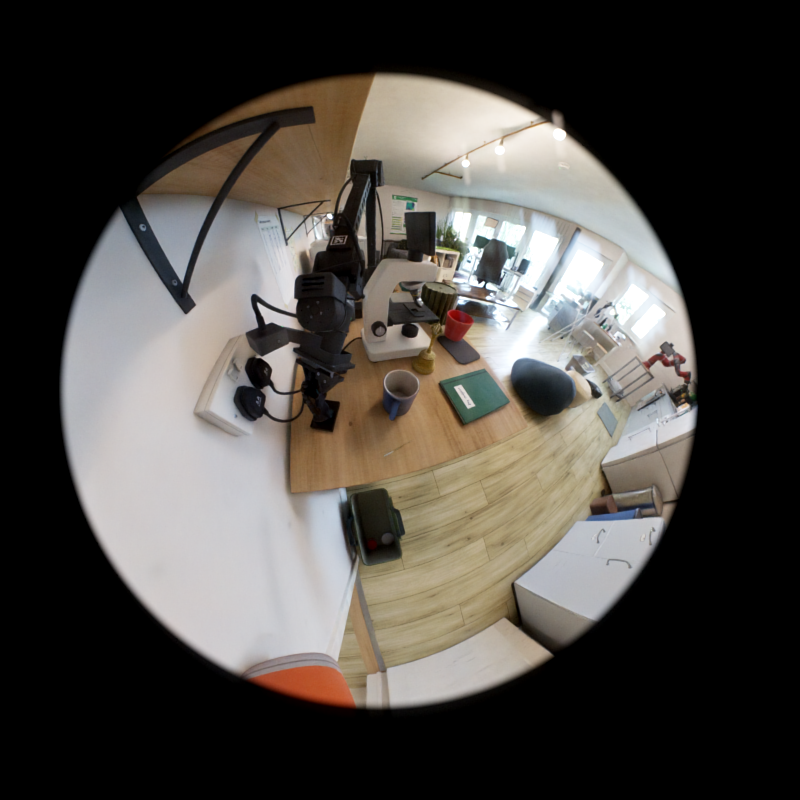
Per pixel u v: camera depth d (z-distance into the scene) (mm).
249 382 209
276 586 132
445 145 670
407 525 775
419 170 1494
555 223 1390
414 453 340
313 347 231
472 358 523
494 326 2120
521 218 1906
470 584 518
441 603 466
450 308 575
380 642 319
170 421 89
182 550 52
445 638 307
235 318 211
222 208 114
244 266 218
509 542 640
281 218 345
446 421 386
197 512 88
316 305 172
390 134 605
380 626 390
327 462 322
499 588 463
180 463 90
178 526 61
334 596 267
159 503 54
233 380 170
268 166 74
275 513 225
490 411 389
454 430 372
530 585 352
